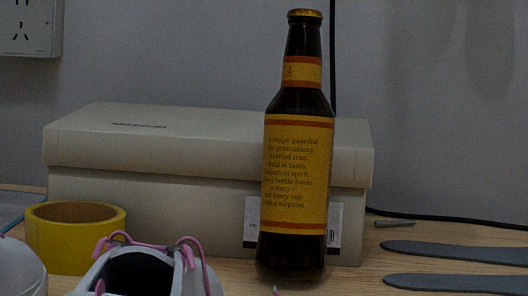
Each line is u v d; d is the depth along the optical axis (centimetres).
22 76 109.9
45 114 110.4
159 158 84.7
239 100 107.8
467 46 104.1
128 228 86.5
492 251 91.6
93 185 86.1
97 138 84.8
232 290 77.2
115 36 107.9
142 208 86.1
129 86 108.8
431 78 105.2
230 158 84.1
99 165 85.3
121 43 108.0
